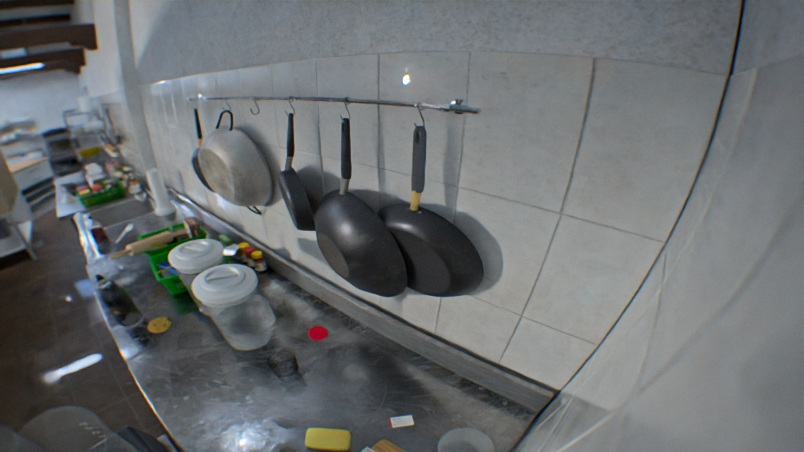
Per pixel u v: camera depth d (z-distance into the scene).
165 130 1.747
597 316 0.559
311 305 1.140
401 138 0.682
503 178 0.576
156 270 1.131
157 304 1.086
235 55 0.949
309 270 1.220
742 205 0.174
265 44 0.830
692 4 0.271
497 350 0.773
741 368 0.092
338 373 0.857
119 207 2.055
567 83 0.432
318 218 0.821
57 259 2.657
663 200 0.413
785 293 0.088
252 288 0.829
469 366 0.805
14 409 1.109
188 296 1.146
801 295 0.076
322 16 0.660
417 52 0.564
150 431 1.223
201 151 1.061
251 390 0.779
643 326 0.318
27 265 2.499
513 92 0.492
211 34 0.996
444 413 0.729
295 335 0.996
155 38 1.380
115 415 1.266
